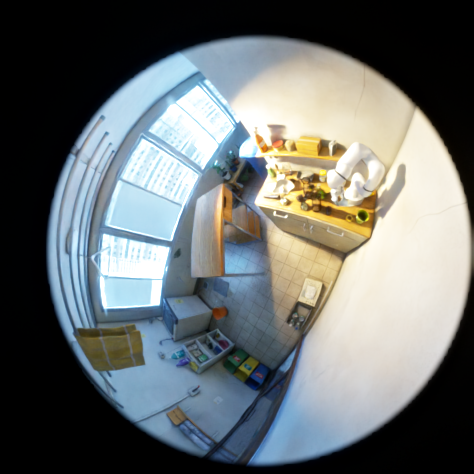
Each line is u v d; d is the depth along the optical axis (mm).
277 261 1827
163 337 1425
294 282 1661
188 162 1422
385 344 171
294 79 193
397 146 225
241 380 1306
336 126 380
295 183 972
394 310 210
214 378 1180
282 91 285
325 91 203
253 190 2260
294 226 1321
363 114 213
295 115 428
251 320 1859
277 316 1682
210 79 218
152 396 407
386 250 397
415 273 167
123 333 266
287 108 394
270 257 1888
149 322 1502
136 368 603
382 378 95
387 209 444
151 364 828
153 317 1581
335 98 216
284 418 257
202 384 986
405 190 253
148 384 524
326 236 1114
